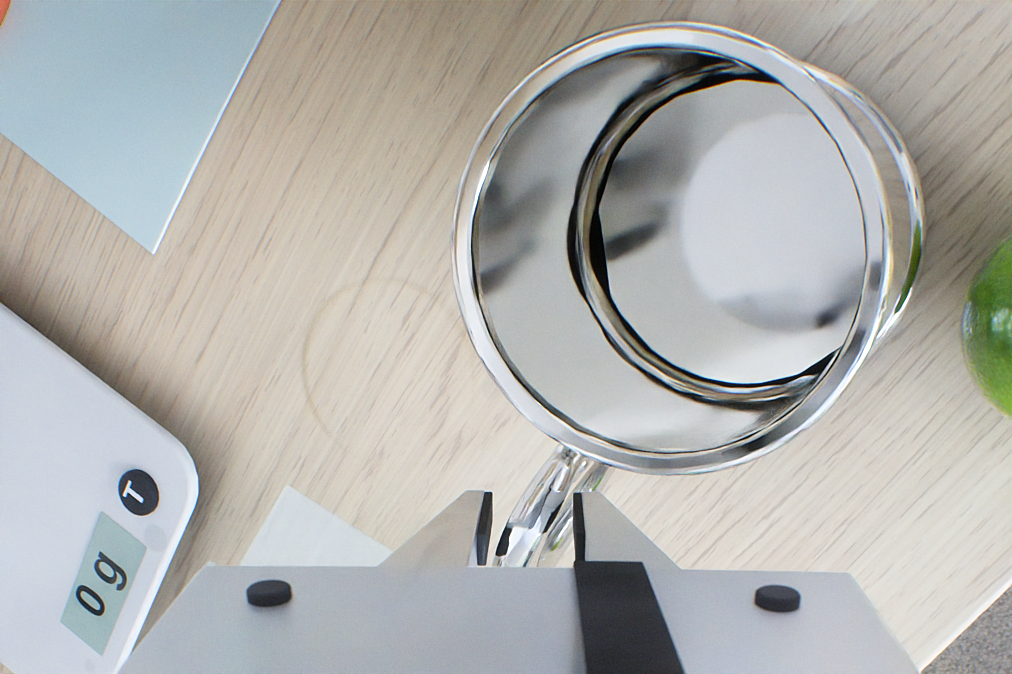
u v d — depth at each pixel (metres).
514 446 0.366
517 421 0.362
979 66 0.272
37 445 0.414
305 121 0.343
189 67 0.347
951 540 0.329
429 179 0.338
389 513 0.393
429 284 0.353
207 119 0.353
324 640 0.134
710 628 0.138
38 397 0.404
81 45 0.356
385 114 0.334
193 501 0.401
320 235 0.358
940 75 0.277
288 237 0.363
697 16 0.292
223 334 0.386
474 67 0.319
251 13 0.332
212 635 0.136
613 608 0.133
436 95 0.326
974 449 0.315
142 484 0.400
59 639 0.451
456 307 0.353
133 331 0.399
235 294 0.378
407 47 0.323
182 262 0.380
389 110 0.333
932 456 0.321
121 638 0.438
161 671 0.126
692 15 0.292
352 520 0.399
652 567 0.210
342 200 0.351
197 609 0.143
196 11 0.338
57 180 0.383
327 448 0.391
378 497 0.392
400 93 0.330
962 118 0.279
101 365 0.410
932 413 0.316
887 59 0.280
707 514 0.353
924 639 0.344
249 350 0.385
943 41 0.273
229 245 0.371
